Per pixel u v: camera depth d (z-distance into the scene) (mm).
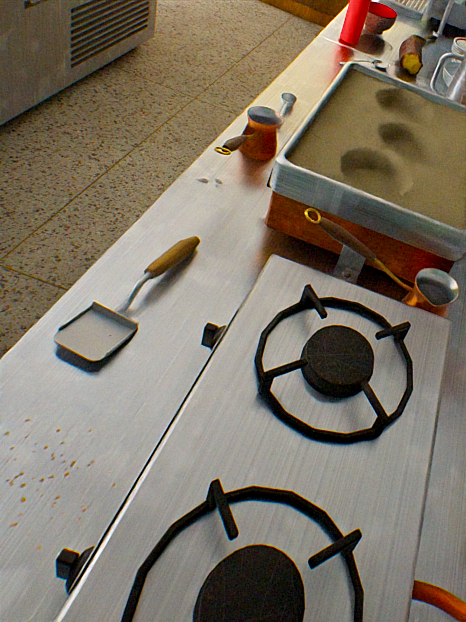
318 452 585
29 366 630
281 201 864
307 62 1424
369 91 1116
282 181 834
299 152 878
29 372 625
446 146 1042
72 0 2153
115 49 2567
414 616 568
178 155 2350
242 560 471
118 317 701
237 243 875
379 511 560
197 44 3114
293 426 597
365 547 530
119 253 787
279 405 601
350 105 1040
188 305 760
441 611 580
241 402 599
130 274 767
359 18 1558
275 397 616
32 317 1605
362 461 593
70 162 2115
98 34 2390
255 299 708
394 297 898
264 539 507
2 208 1856
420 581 595
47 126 2222
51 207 1925
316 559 479
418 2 2007
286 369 609
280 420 598
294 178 828
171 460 532
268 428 587
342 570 509
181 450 542
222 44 3209
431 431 648
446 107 1173
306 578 495
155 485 511
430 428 650
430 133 1056
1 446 562
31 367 630
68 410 608
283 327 690
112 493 563
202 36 3202
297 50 3468
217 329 678
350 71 1152
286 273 758
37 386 617
